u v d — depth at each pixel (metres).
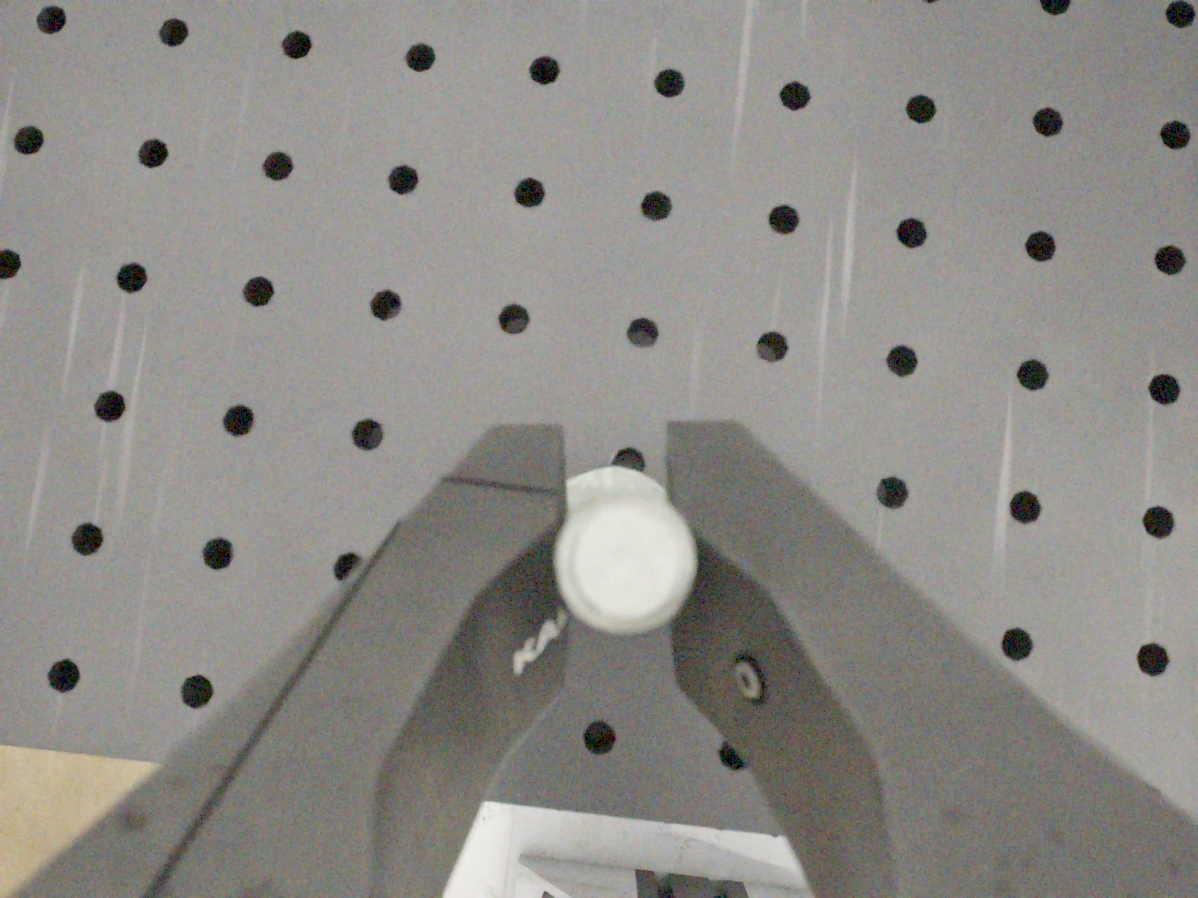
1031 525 0.159
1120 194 0.165
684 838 0.462
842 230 0.165
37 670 0.157
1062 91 0.167
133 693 0.156
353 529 0.159
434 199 0.166
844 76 0.168
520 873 0.449
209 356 0.163
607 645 0.157
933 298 0.163
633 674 0.156
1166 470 0.159
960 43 0.168
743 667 0.084
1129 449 0.160
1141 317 0.162
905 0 0.169
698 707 0.097
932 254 0.164
